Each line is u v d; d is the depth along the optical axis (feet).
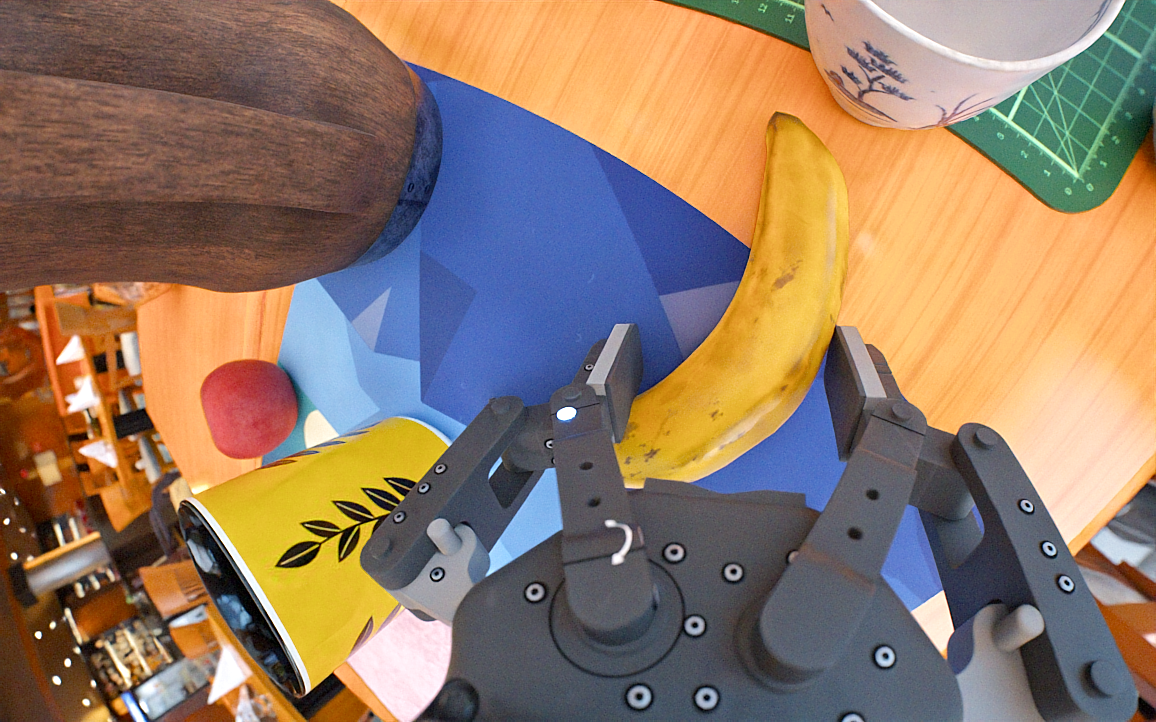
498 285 0.528
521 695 0.164
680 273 0.413
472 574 0.262
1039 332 0.224
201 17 0.181
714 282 0.398
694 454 0.359
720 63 0.315
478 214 0.509
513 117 0.440
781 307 0.295
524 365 0.546
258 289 0.452
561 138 0.423
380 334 0.663
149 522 12.019
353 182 0.312
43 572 8.064
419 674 0.988
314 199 0.275
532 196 0.466
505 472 0.378
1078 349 0.199
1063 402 0.220
